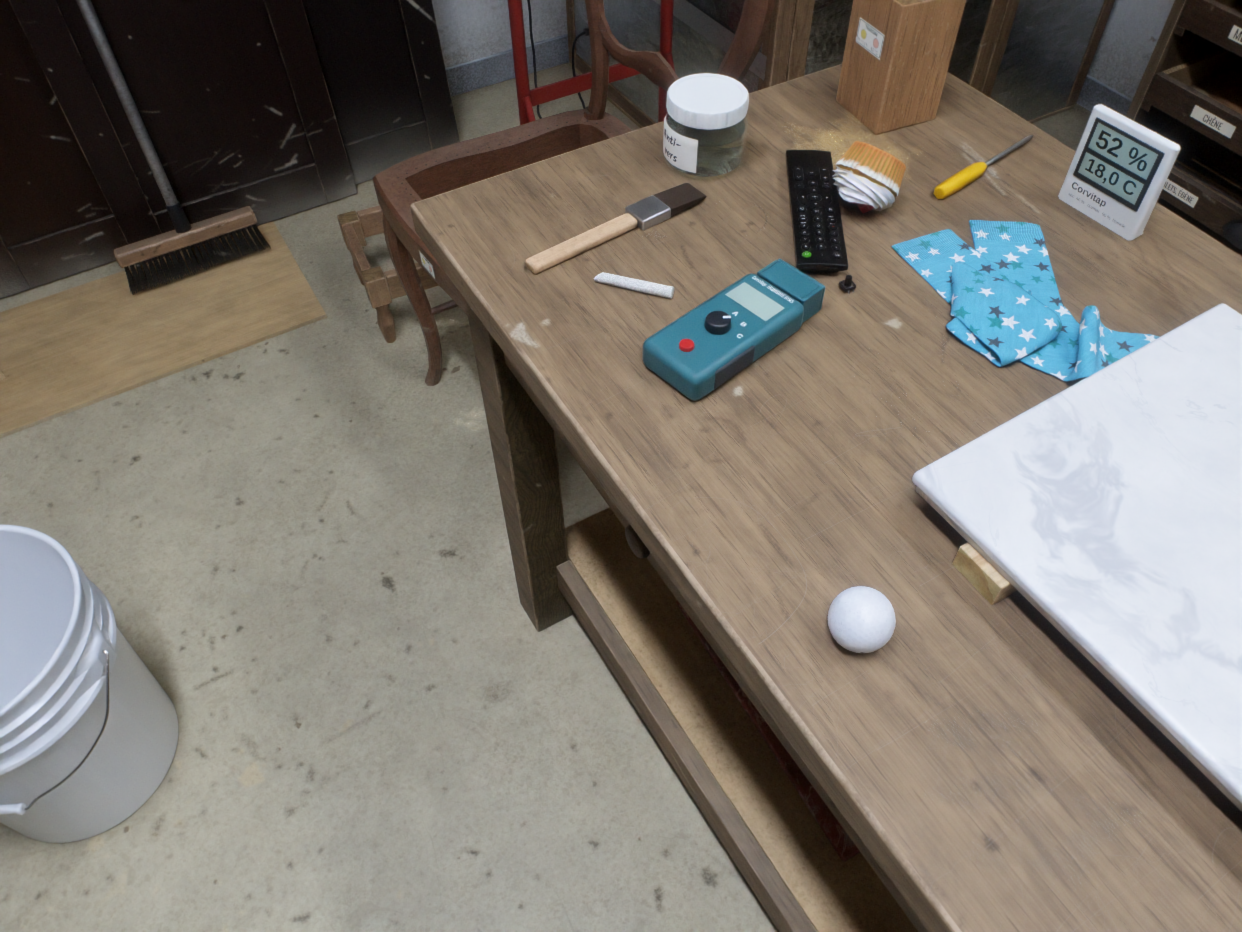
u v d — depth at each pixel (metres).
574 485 1.652
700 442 0.722
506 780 1.316
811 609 0.627
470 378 1.823
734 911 1.202
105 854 1.251
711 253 0.869
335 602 1.503
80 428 1.749
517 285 0.843
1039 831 0.532
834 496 0.687
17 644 1.303
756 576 0.644
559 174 0.954
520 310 0.821
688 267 0.857
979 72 2.150
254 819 1.282
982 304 0.798
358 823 1.278
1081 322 0.765
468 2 2.356
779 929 1.088
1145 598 0.581
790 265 0.813
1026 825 0.534
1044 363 0.770
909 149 0.979
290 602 1.504
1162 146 0.809
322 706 1.389
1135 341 0.787
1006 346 0.770
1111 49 2.322
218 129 1.981
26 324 1.924
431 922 1.196
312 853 1.252
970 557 0.627
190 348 1.871
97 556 1.563
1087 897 0.508
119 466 1.689
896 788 0.549
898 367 0.772
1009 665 0.599
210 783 1.314
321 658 1.439
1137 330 0.799
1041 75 2.286
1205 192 1.676
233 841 1.263
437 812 1.287
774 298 0.783
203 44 1.869
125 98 1.766
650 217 0.886
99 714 1.140
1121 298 0.826
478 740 1.354
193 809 1.291
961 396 0.751
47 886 1.224
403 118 2.212
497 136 1.532
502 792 1.305
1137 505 0.628
